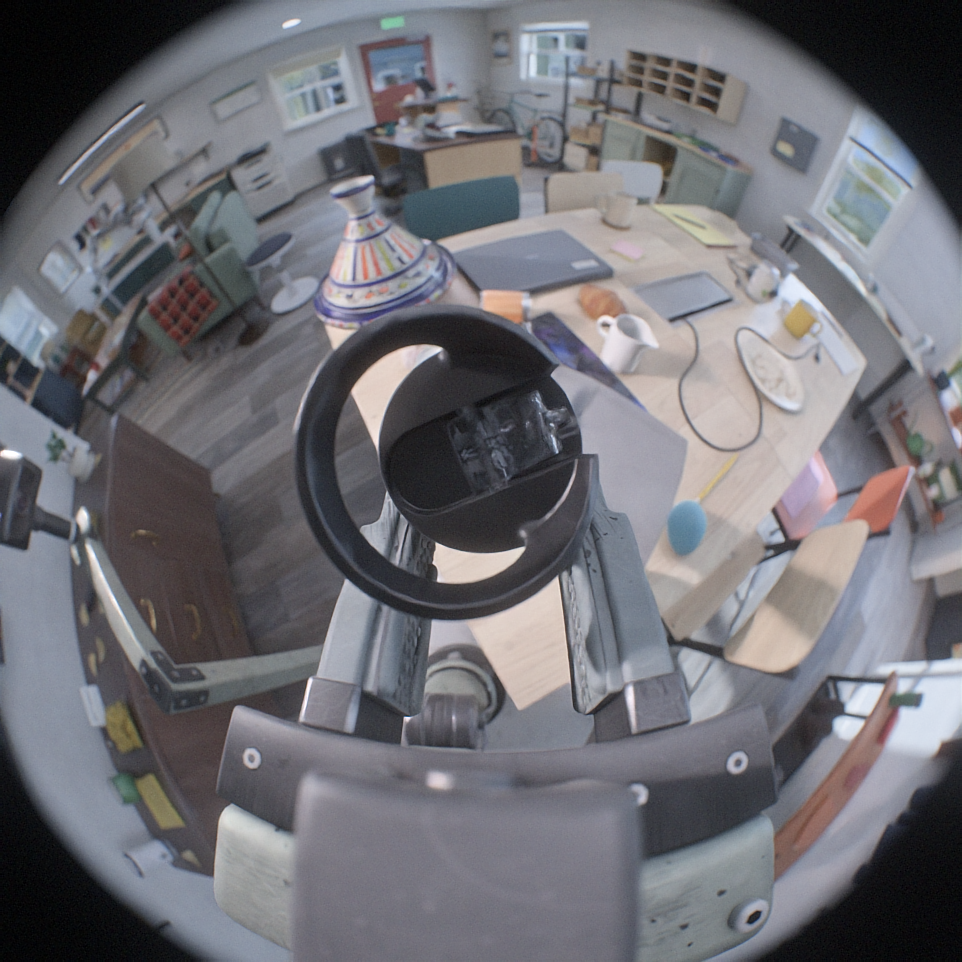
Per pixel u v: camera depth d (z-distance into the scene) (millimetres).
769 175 983
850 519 494
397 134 1411
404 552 81
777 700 854
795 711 809
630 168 916
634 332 501
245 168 1789
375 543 82
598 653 57
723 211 1489
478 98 2426
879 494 440
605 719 58
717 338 559
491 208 862
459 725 318
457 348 65
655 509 445
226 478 1347
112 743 302
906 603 803
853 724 582
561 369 529
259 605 1139
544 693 375
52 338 1276
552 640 399
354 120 2190
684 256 673
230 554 1217
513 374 69
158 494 805
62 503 522
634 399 509
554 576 56
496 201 842
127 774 258
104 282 1441
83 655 385
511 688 381
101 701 345
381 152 1917
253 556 1210
